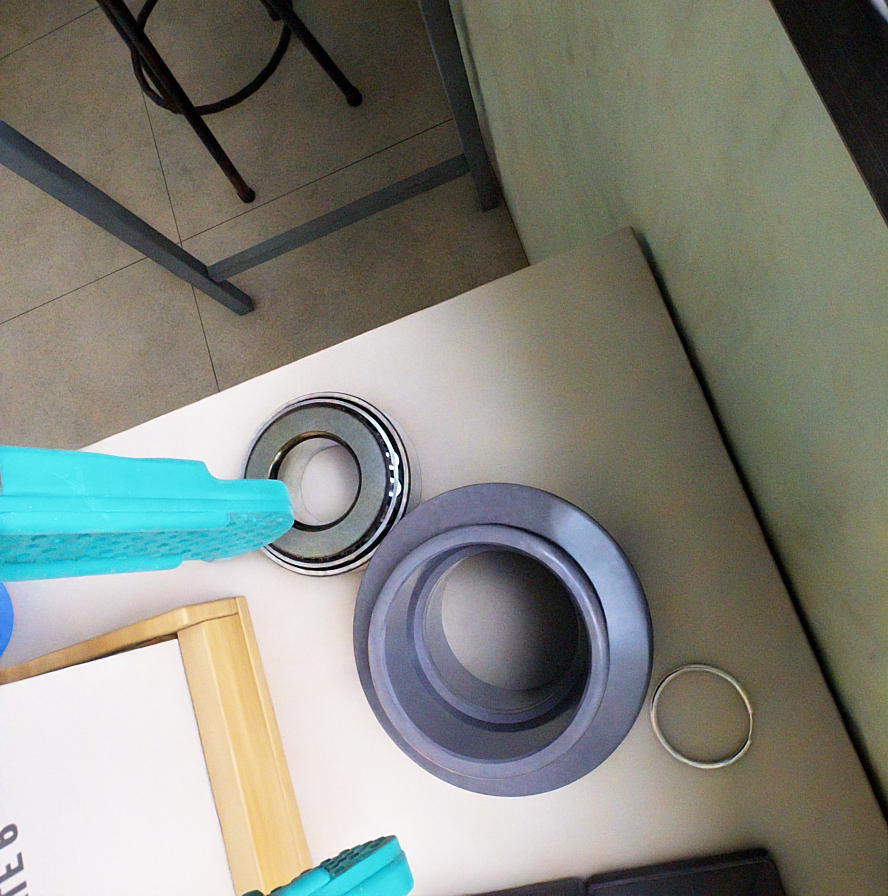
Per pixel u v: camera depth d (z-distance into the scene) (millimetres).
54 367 1221
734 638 252
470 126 852
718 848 243
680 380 271
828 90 92
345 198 1136
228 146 1206
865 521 172
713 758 248
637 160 257
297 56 1201
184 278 977
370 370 302
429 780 270
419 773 271
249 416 312
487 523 219
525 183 678
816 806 238
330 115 1167
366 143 1143
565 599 268
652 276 280
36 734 189
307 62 1195
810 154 135
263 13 1233
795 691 245
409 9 1163
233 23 1245
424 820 268
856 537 181
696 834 246
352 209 966
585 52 275
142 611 310
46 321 1240
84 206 767
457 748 190
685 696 253
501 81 574
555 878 254
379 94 1151
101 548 140
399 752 274
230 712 256
